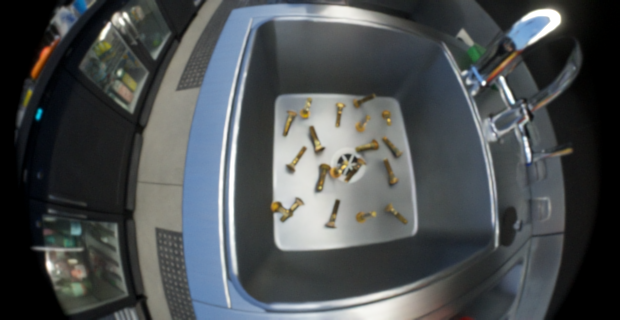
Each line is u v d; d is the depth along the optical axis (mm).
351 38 258
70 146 280
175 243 744
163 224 766
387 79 356
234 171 154
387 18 239
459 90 219
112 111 573
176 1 879
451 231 232
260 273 175
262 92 268
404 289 127
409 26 240
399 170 372
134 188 780
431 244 237
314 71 337
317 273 196
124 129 692
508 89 146
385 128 399
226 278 124
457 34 334
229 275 126
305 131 384
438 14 379
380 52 283
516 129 141
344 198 349
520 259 126
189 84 1036
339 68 329
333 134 386
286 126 371
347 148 377
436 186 289
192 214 137
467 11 259
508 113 149
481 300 175
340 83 374
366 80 363
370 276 169
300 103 403
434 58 262
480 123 193
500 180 166
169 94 1008
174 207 804
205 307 109
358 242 324
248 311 115
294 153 369
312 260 254
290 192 346
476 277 126
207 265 124
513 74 191
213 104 169
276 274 192
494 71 75
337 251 299
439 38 243
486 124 192
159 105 979
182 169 871
